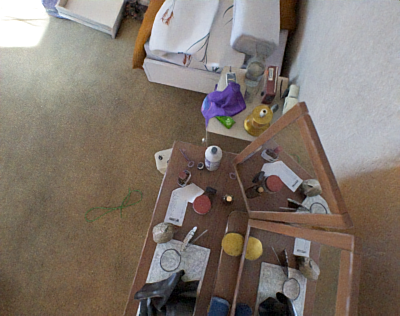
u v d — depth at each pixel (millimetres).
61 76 1903
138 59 1555
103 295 1502
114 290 1509
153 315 673
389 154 406
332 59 762
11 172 1707
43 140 1767
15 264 1552
